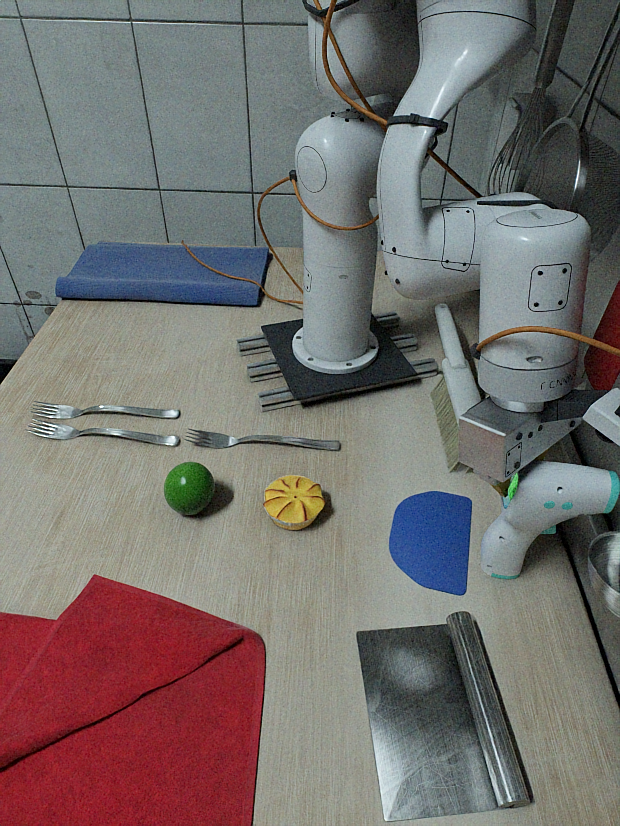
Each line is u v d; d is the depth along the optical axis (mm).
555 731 472
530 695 493
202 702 483
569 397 433
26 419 742
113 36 1015
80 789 434
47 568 579
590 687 499
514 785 422
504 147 679
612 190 489
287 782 442
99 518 626
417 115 405
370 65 551
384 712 480
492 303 415
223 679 497
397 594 563
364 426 742
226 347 868
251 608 549
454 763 452
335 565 586
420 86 414
